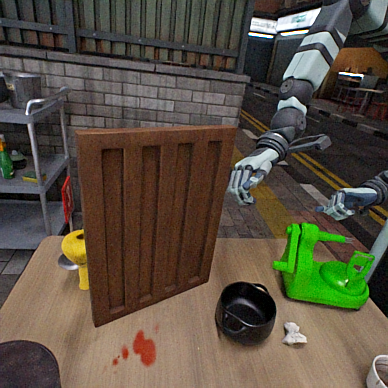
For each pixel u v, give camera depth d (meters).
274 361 0.447
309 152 4.340
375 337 0.511
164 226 0.440
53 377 0.276
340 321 0.535
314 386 0.419
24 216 1.706
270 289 0.589
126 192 0.372
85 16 1.593
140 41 1.677
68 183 0.525
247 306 0.532
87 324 0.466
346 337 0.504
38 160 1.262
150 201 0.414
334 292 0.545
